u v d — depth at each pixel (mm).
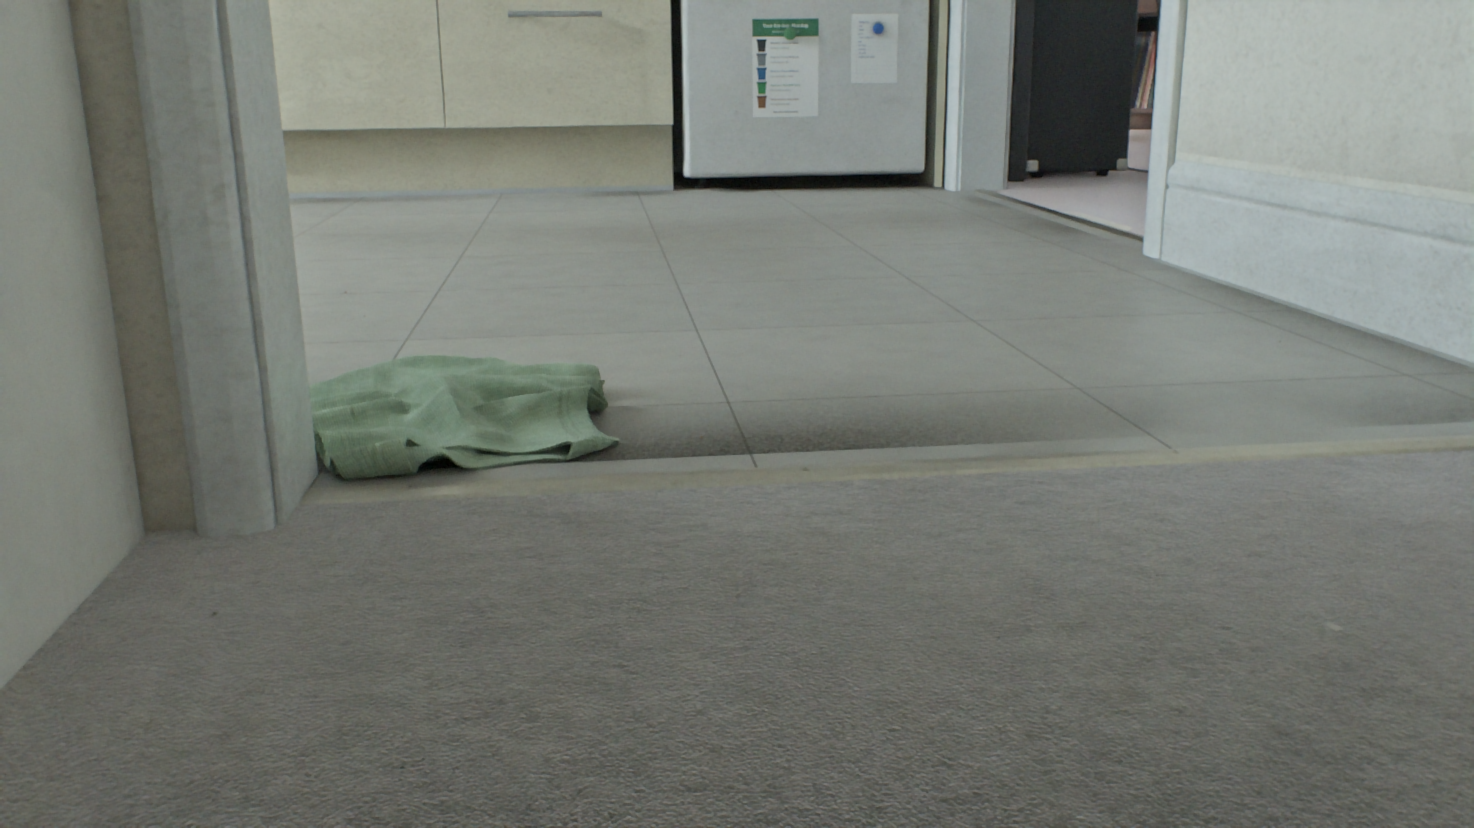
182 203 708
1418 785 486
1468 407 1014
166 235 712
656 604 660
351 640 621
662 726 536
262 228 755
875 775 496
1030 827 462
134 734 535
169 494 766
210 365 734
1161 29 1763
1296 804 475
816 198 2684
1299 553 717
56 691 573
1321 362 1172
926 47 2809
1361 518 770
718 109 2789
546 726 537
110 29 695
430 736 531
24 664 599
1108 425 975
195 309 724
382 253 1940
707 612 649
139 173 716
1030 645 607
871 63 2801
